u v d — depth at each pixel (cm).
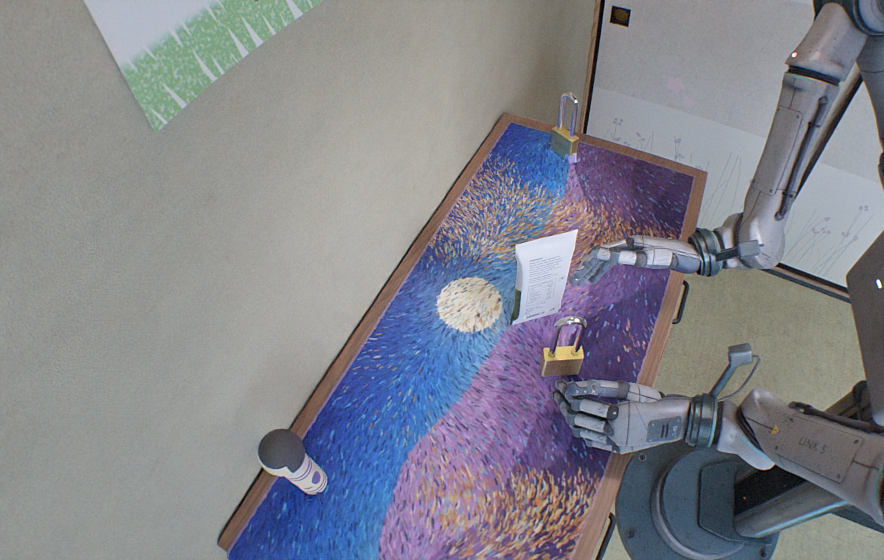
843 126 138.6
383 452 65.1
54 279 31.0
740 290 190.5
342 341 74.8
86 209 31.8
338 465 64.3
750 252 56.3
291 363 63.9
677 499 135.2
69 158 29.3
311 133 52.2
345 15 49.7
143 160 34.9
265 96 44.2
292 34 44.1
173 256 40.8
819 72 51.3
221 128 40.9
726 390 167.3
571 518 58.4
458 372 71.0
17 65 24.3
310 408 69.3
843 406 89.1
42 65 25.6
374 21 54.5
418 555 57.2
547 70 124.8
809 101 53.0
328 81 51.5
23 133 26.0
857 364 166.6
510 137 98.9
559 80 139.4
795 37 130.0
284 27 42.8
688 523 130.7
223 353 51.0
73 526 37.8
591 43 160.5
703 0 136.5
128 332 38.6
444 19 68.6
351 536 58.9
